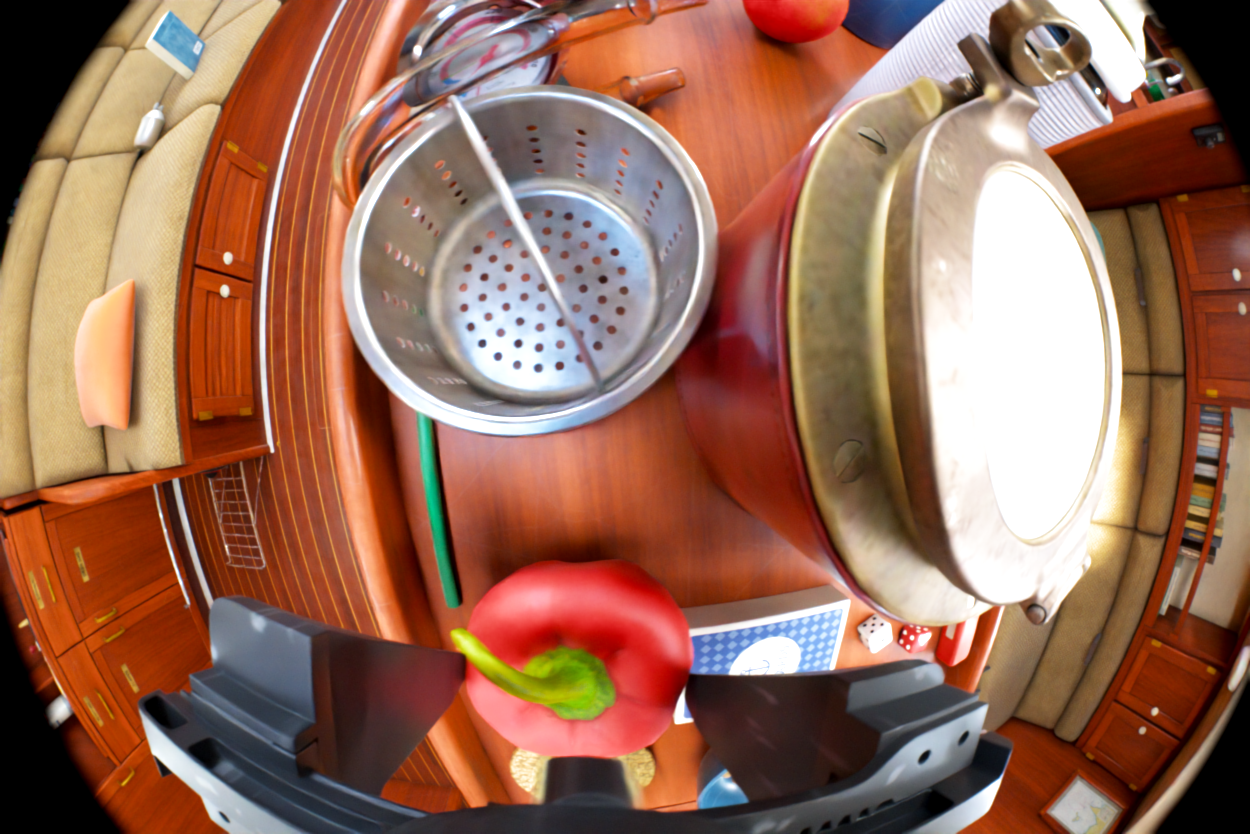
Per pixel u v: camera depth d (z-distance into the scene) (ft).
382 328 0.323
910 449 0.199
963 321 0.178
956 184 0.171
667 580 0.561
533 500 0.524
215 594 2.520
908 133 0.225
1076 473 0.233
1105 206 1.581
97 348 0.746
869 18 0.444
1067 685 2.029
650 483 0.544
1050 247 0.204
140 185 0.892
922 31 0.246
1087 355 0.224
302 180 2.356
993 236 0.191
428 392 0.315
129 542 1.469
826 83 0.521
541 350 0.506
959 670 0.663
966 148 0.171
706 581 0.570
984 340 0.195
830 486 0.238
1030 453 0.213
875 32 0.476
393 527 0.458
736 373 0.315
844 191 0.222
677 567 0.561
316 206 2.424
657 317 0.502
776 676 0.245
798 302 0.224
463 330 0.486
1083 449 0.233
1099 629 1.867
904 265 0.180
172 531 2.141
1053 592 0.218
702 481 0.554
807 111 0.522
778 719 0.226
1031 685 2.501
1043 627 2.401
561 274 0.501
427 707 0.258
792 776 0.189
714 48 0.489
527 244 0.203
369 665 0.193
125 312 0.911
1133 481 1.751
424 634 0.478
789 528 0.324
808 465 0.239
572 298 0.502
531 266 0.490
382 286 0.340
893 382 0.200
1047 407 0.213
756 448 0.310
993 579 0.205
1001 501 0.211
